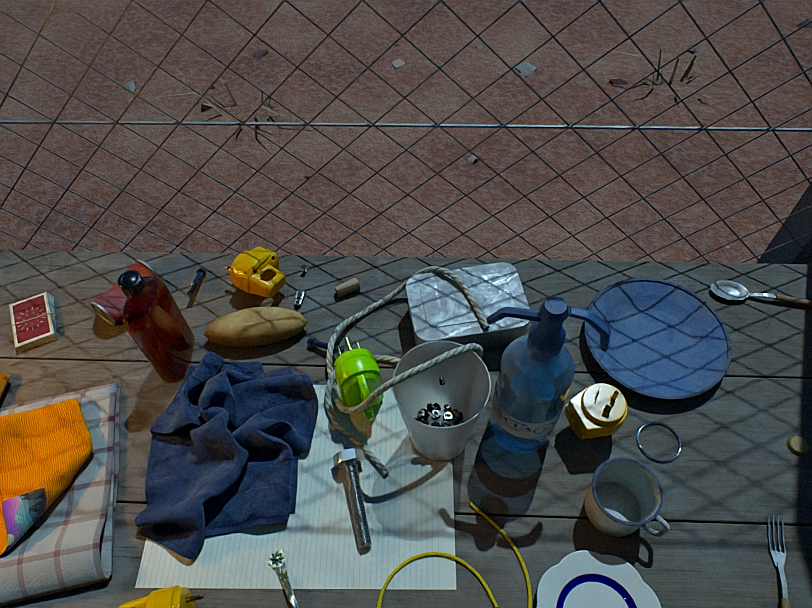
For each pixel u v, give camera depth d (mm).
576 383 998
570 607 811
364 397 884
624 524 800
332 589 836
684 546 857
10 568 829
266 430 912
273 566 851
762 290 1090
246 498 895
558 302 699
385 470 915
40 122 1069
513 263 1134
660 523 811
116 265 1151
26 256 1167
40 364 1038
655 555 851
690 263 1126
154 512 868
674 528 871
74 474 908
